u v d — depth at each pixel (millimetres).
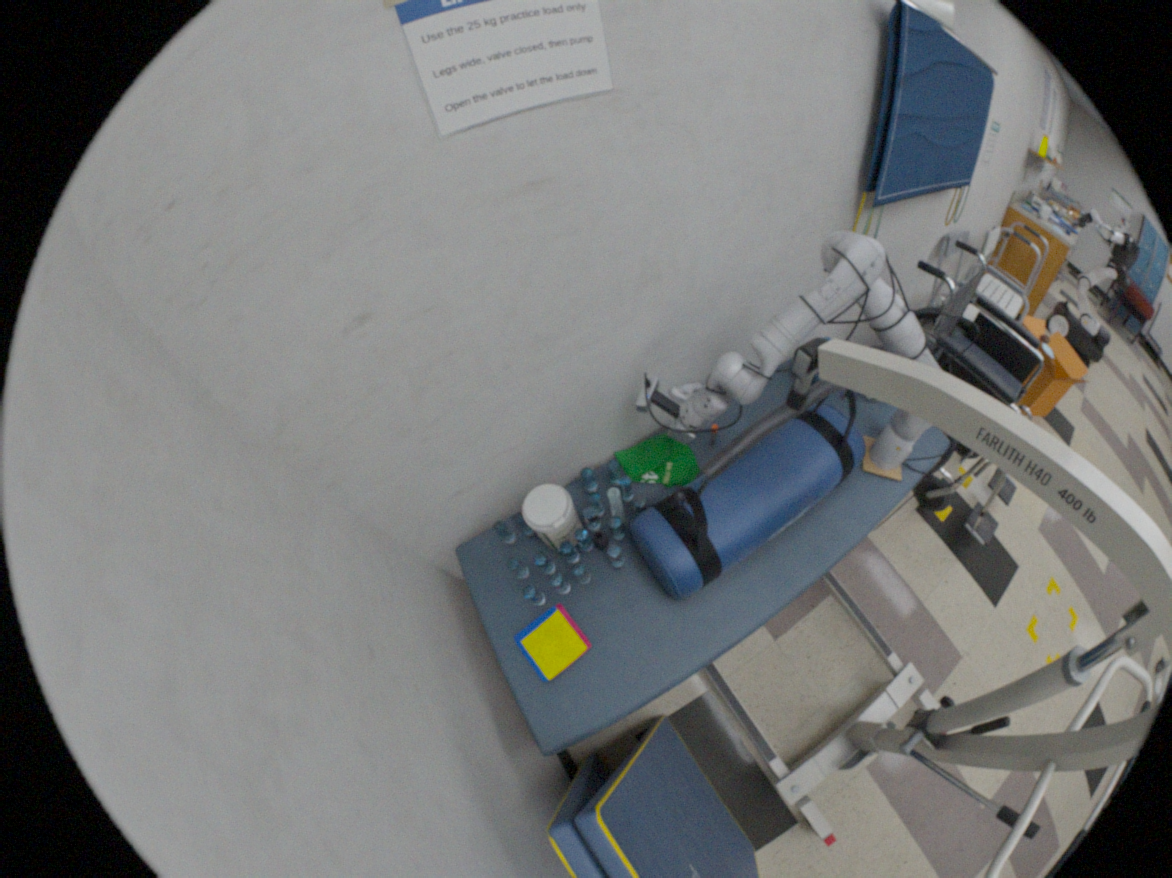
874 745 717
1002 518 1206
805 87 486
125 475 205
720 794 937
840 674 1077
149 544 216
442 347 606
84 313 144
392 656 595
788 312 573
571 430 954
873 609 1171
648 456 992
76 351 137
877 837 708
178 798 103
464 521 994
